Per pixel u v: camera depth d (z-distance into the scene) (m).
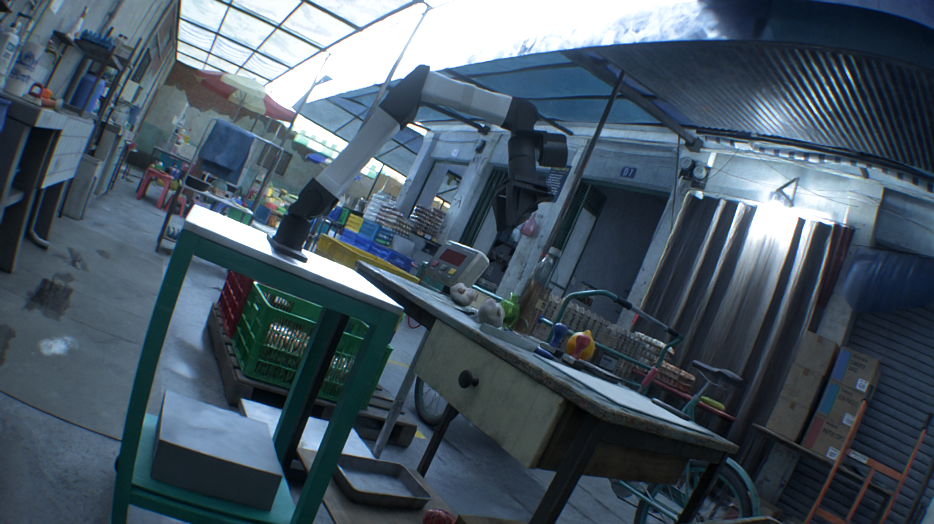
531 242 6.991
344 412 0.998
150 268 3.240
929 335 2.968
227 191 8.002
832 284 3.580
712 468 0.947
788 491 3.679
